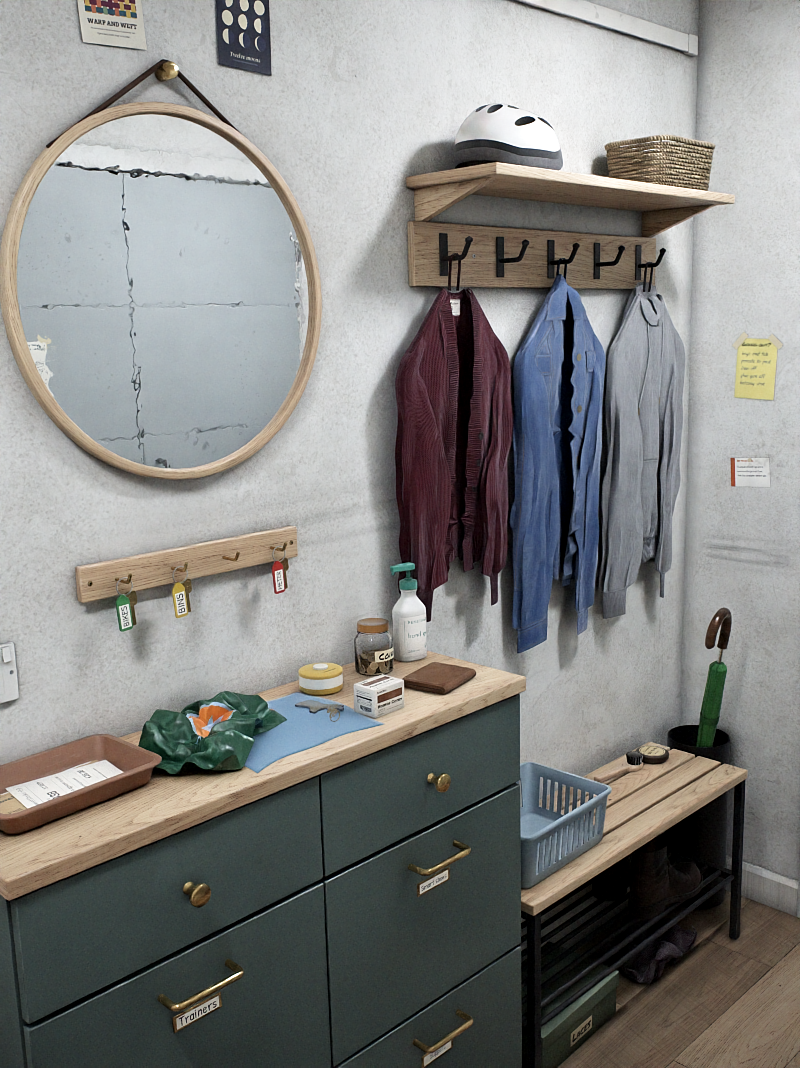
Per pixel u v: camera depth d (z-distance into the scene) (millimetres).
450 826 1824
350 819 1649
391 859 1727
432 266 2034
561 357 2276
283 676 1915
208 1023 1495
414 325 2044
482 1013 1954
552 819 2371
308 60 1793
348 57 1852
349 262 1909
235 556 1742
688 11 2578
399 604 2008
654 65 2504
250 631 1849
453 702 1796
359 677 1938
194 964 1465
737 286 2648
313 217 1840
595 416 2373
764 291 2601
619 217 2477
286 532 1860
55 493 1561
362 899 1689
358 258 1923
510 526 2278
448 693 1841
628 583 2584
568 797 2337
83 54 1512
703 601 2853
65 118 1505
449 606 2214
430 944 1824
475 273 2123
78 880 1320
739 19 2540
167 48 1605
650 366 2520
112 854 1343
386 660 1939
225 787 1485
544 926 2467
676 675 2918
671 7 2525
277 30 1741
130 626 1633
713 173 2647
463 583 2237
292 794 1557
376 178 1931
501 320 2223
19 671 1555
